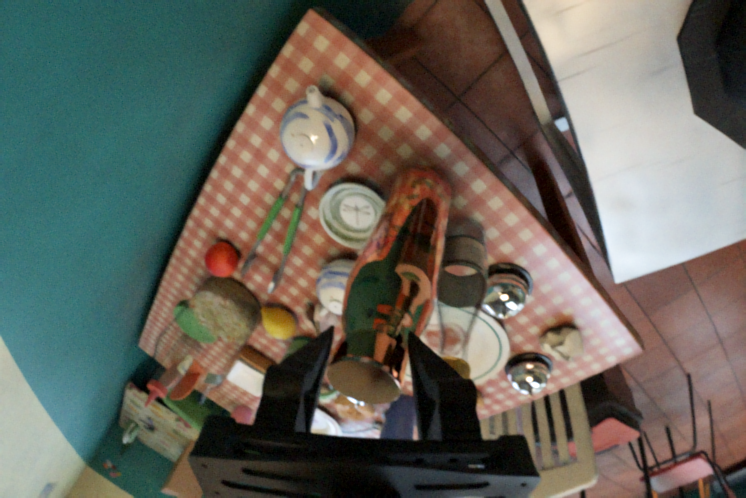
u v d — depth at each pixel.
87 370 0.587
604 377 1.165
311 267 0.554
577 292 0.470
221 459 0.119
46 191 0.200
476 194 0.424
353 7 0.542
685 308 1.272
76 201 0.249
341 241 0.482
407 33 0.842
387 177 0.438
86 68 0.164
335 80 0.382
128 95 0.226
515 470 0.130
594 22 0.274
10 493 0.381
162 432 1.471
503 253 0.462
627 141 0.329
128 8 0.159
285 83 0.395
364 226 0.477
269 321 0.593
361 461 0.119
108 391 0.962
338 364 0.213
